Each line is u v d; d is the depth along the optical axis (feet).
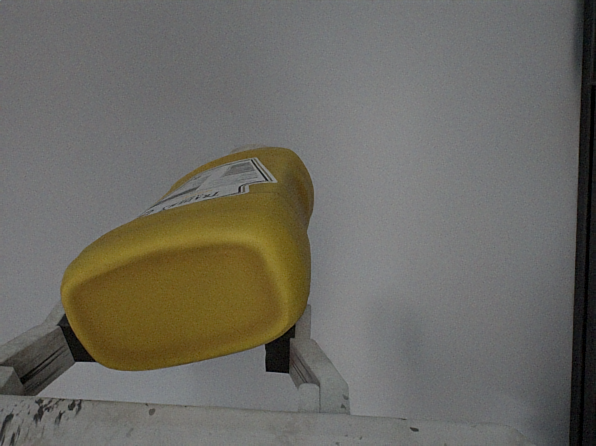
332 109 1.424
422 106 1.386
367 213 1.434
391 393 1.468
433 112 1.383
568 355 1.384
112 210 1.552
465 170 1.383
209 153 1.489
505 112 1.354
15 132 1.579
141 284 0.379
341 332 1.475
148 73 1.497
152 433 0.322
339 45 1.405
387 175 1.416
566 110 1.331
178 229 0.365
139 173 1.528
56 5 1.522
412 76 1.383
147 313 0.388
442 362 1.438
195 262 0.368
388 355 1.460
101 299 0.386
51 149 1.566
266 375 1.522
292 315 0.380
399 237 1.426
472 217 1.391
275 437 0.321
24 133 1.575
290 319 0.380
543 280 1.377
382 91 1.398
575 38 1.312
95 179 1.552
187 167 1.503
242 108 1.463
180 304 0.383
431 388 1.449
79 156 1.553
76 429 0.323
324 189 1.447
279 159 0.609
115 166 1.538
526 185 1.362
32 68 1.552
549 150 1.346
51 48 1.537
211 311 0.383
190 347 0.399
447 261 1.411
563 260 1.364
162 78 1.492
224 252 0.362
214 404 1.556
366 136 1.416
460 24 1.352
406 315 1.442
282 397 1.520
